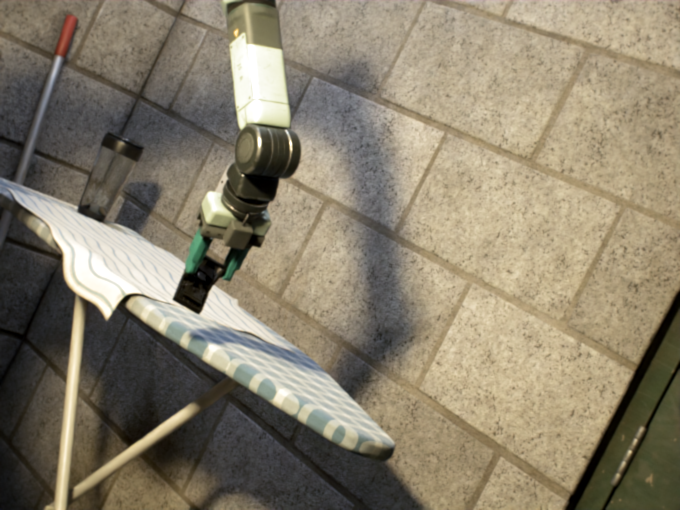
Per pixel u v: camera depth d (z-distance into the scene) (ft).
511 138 7.486
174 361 9.122
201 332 6.665
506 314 7.128
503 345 7.078
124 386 9.452
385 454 6.193
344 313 8.045
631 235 6.698
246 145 5.848
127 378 9.456
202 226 6.058
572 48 7.362
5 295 10.411
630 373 6.457
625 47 7.093
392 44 8.481
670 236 6.529
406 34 8.416
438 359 7.380
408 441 7.357
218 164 9.448
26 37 9.756
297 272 8.474
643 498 6.308
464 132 7.773
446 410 7.235
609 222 6.825
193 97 9.936
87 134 10.339
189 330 6.593
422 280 7.659
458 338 7.322
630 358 6.482
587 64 7.255
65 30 9.804
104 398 9.584
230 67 9.706
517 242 7.228
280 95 5.949
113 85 10.326
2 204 8.170
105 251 7.714
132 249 8.315
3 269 10.320
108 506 9.157
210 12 10.118
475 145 7.680
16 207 8.017
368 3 8.781
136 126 10.388
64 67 10.023
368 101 8.479
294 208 8.690
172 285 7.672
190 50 10.157
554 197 7.136
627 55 7.074
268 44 6.003
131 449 7.620
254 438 8.286
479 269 7.366
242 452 8.327
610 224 6.817
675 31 6.886
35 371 10.369
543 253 7.075
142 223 9.919
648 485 6.310
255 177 5.939
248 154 5.829
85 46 10.061
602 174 6.952
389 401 7.552
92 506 9.294
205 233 6.058
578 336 6.752
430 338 7.477
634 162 6.827
